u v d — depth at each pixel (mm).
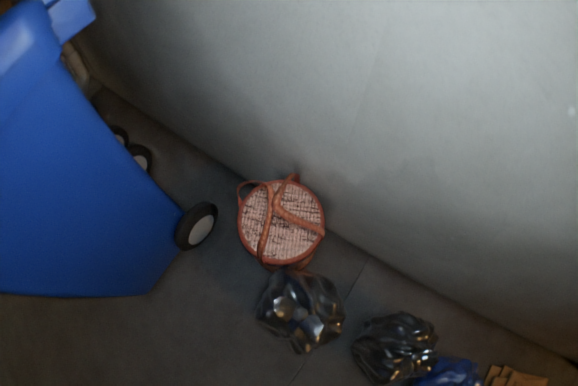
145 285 669
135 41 543
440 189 372
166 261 735
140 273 612
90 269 397
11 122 140
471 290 588
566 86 120
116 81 996
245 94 485
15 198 179
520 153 219
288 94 413
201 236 778
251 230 615
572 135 143
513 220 300
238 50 383
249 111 532
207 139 848
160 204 561
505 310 546
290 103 431
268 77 404
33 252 232
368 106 334
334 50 287
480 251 422
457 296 687
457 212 386
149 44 518
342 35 261
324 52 298
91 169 315
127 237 490
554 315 368
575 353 388
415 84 258
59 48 163
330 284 585
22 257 207
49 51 147
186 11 352
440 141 300
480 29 155
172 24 403
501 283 454
